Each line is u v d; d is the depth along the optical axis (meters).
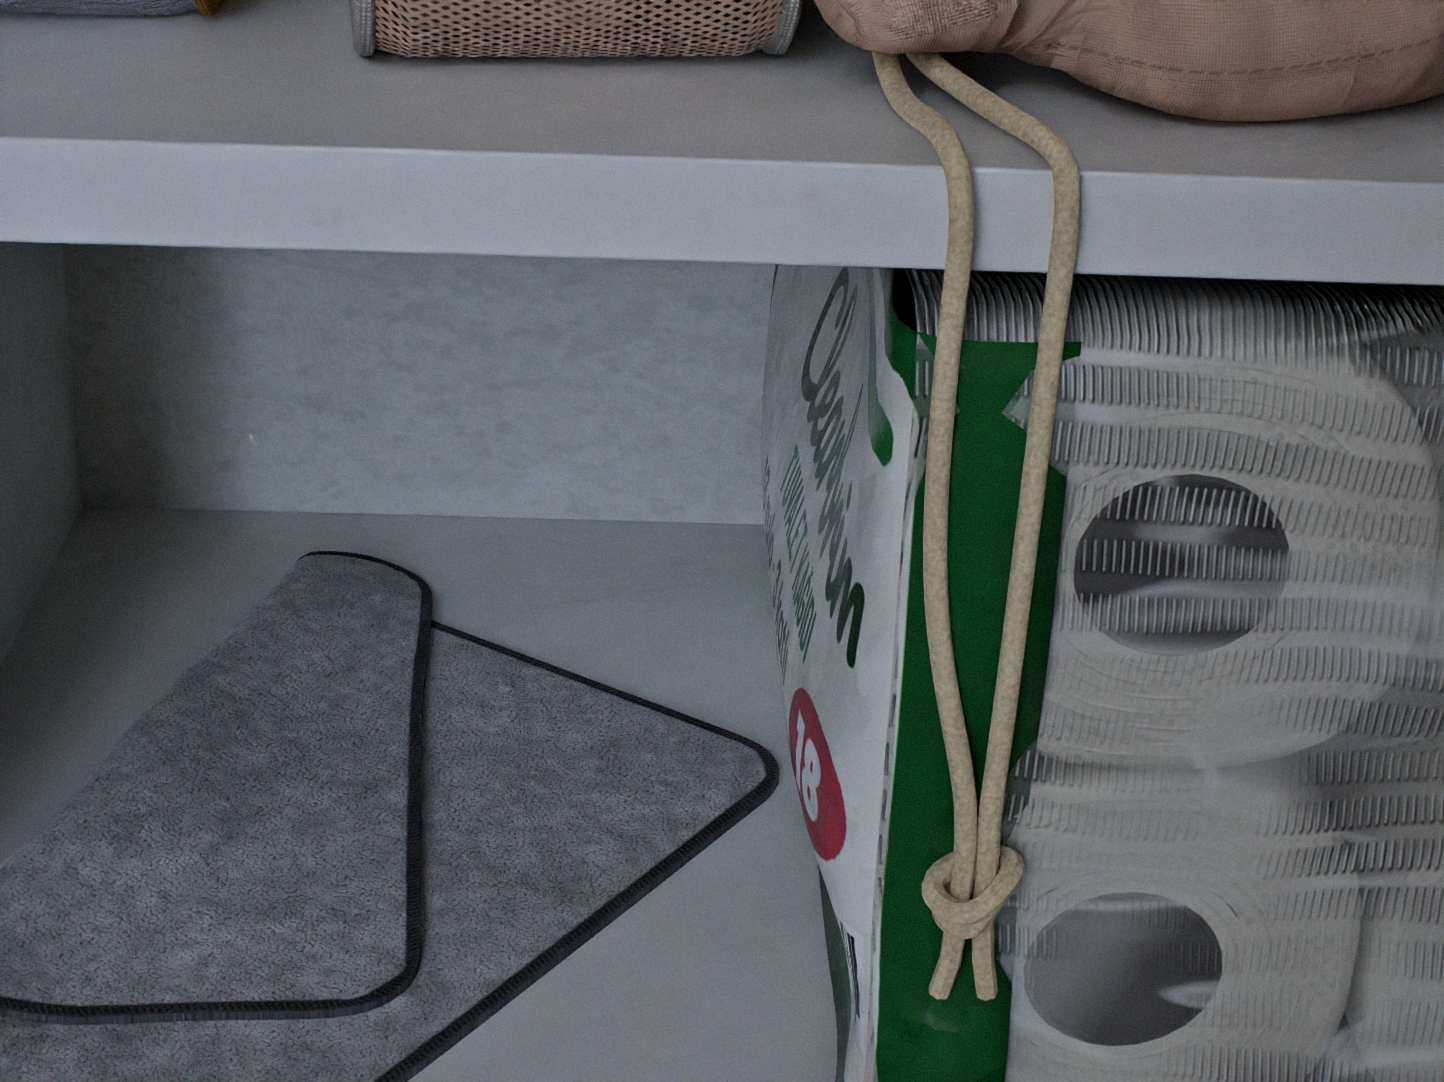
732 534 0.782
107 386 0.764
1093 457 0.446
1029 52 0.453
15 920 0.558
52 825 0.588
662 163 0.418
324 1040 0.535
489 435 0.774
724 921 0.587
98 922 0.564
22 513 0.703
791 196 0.422
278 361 0.762
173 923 0.568
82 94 0.439
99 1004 0.539
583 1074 0.532
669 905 0.592
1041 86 0.471
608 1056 0.538
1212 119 0.449
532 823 0.618
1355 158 0.435
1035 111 0.454
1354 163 0.432
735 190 0.421
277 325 0.757
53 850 0.579
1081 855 0.483
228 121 0.427
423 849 0.605
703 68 0.472
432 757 0.645
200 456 0.775
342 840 0.603
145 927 0.566
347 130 0.425
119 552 0.752
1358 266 0.429
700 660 0.705
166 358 0.760
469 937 0.572
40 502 0.724
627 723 0.665
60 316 0.743
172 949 0.559
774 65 0.477
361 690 0.671
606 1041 0.543
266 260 0.747
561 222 0.423
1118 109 0.458
